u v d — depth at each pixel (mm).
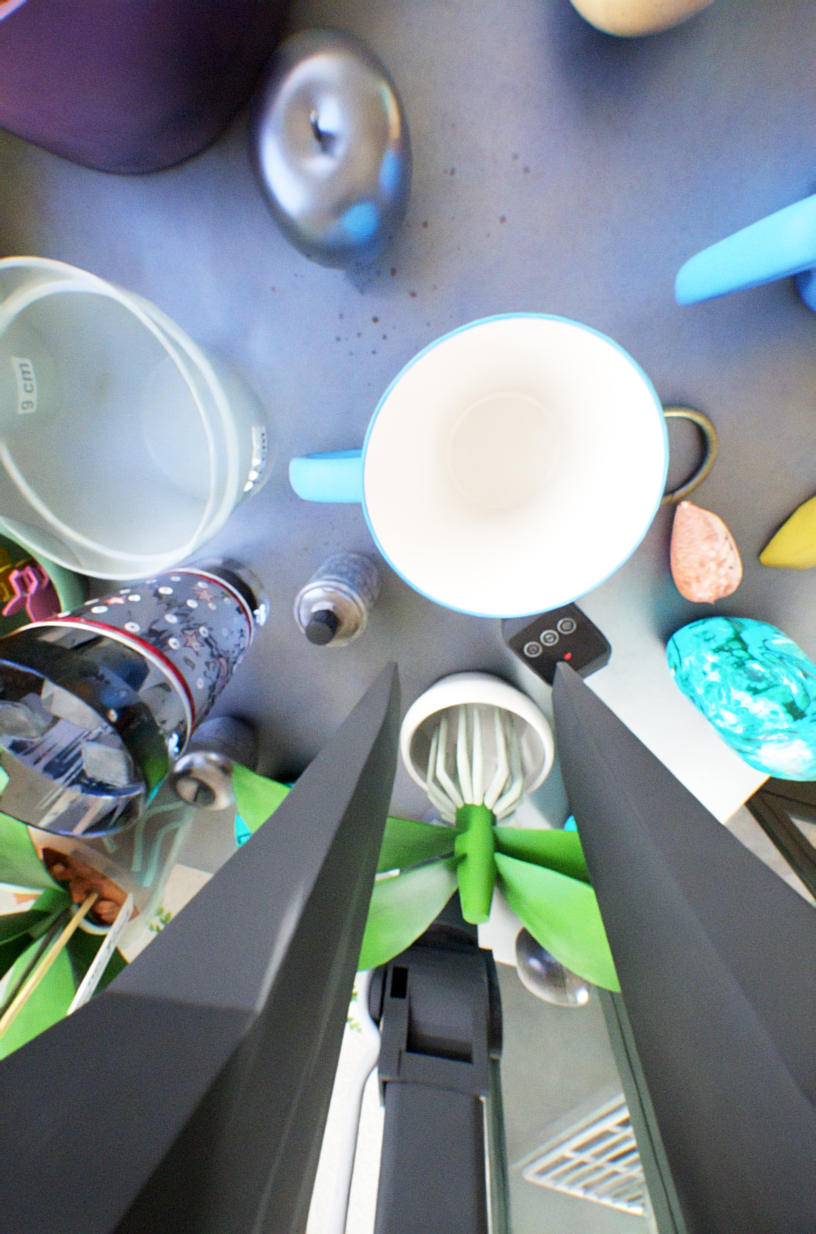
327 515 254
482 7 161
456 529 200
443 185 184
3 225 211
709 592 219
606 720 67
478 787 227
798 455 210
